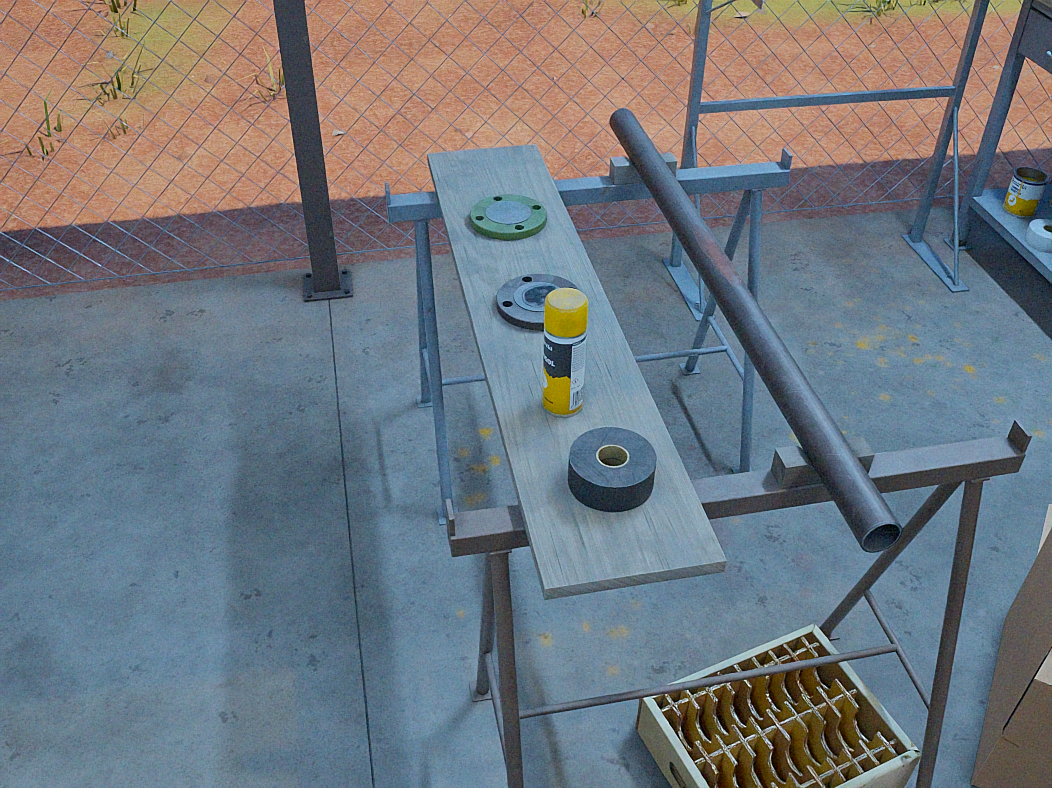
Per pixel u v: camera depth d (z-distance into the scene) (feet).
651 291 10.492
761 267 10.862
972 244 11.280
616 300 10.361
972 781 6.254
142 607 7.322
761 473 4.934
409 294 10.419
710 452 8.634
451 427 8.856
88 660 6.960
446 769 6.369
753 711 6.453
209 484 8.296
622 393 5.268
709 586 7.519
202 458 8.531
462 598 7.420
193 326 9.974
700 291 10.105
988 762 6.079
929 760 5.875
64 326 9.965
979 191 10.755
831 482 4.602
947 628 5.494
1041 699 5.591
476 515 4.709
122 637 7.115
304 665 6.958
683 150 9.984
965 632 7.196
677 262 10.780
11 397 9.124
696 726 6.344
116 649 7.036
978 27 9.660
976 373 9.491
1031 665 5.698
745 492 4.834
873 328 10.028
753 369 7.997
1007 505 8.167
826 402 9.150
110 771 6.319
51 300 10.311
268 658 6.998
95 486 8.264
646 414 5.143
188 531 7.897
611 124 7.504
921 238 11.226
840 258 11.018
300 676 6.889
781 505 4.907
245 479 8.344
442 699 6.763
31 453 8.558
